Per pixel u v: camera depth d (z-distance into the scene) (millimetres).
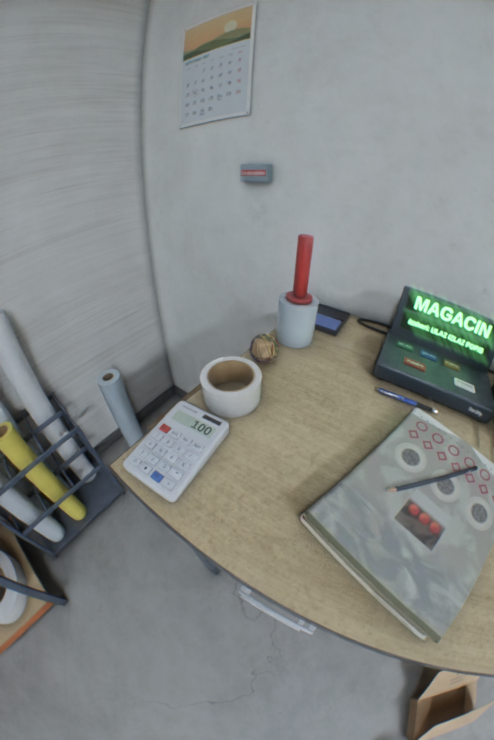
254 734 348
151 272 1185
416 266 584
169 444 358
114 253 969
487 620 160
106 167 745
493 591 189
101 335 1074
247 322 1020
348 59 351
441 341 535
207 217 856
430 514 270
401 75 322
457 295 556
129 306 1153
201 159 732
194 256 990
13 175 466
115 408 1093
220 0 301
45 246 697
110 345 1137
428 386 462
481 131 309
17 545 696
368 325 689
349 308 758
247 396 411
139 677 488
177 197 874
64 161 595
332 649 641
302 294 544
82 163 656
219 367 466
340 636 193
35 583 602
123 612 693
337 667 577
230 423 419
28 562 659
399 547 242
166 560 905
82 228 794
